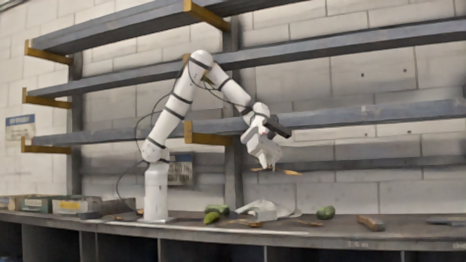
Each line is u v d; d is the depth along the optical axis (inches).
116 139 86.80
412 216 65.00
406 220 60.84
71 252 91.17
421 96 73.33
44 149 100.20
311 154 82.02
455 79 70.73
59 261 87.89
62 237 89.36
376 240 49.57
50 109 118.13
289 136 62.21
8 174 126.25
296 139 83.60
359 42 64.00
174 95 68.06
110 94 107.19
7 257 87.57
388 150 75.39
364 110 64.25
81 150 110.81
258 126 61.92
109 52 108.46
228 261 82.62
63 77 116.38
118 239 80.77
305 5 84.59
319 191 80.78
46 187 116.91
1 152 128.84
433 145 71.83
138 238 85.96
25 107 123.98
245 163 88.35
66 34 96.54
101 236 76.85
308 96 83.11
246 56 72.69
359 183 77.40
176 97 67.84
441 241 46.12
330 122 66.55
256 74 88.57
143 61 102.84
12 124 126.47
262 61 74.28
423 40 62.32
